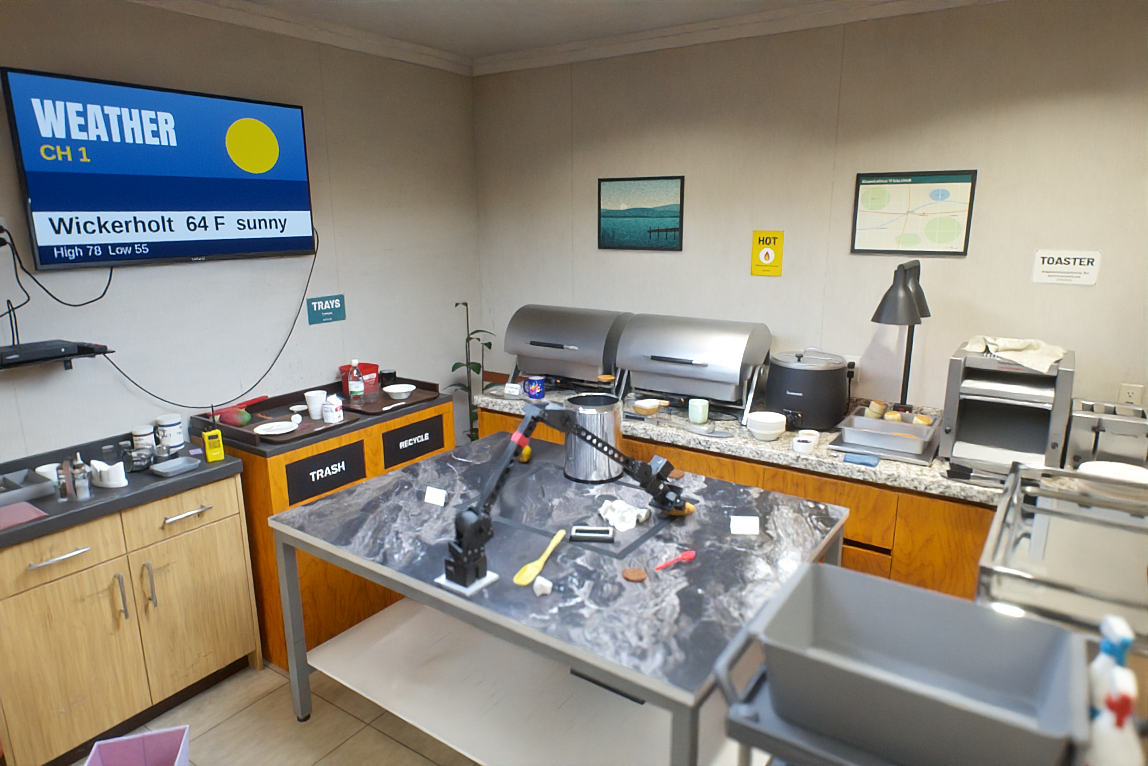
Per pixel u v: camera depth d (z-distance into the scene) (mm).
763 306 3400
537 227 4042
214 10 2834
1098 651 1529
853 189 3076
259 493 2763
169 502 2521
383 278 3735
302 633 2565
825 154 3111
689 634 1765
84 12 2488
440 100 3907
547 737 2213
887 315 2605
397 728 2590
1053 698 1328
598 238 3814
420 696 2403
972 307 2913
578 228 3891
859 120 3010
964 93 2784
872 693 1262
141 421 2819
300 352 3378
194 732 2576
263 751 2483
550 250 4023
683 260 3583
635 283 3761
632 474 2326
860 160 3038
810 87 3092
